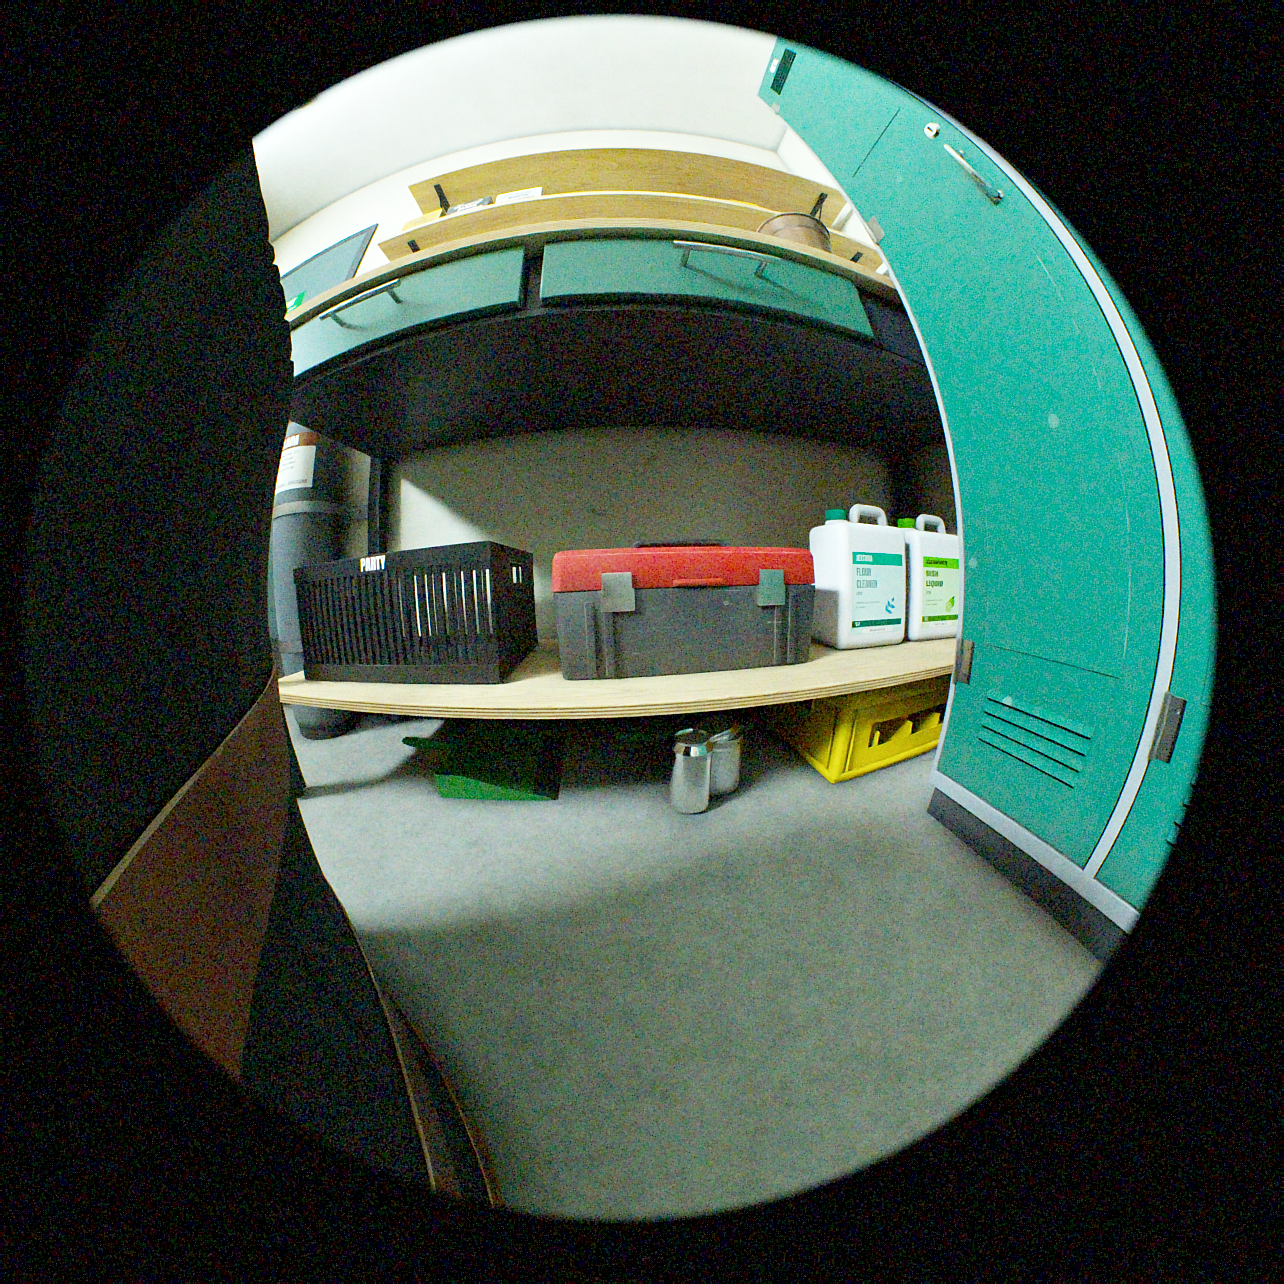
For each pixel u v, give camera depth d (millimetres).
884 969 157
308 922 59
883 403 503
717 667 504
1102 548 102
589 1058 132
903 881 257
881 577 544
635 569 477
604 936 275
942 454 652
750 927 265
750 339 397
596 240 311
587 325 379
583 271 320
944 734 338
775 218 328
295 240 581
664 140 594
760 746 687
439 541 831
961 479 289
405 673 475
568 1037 153
